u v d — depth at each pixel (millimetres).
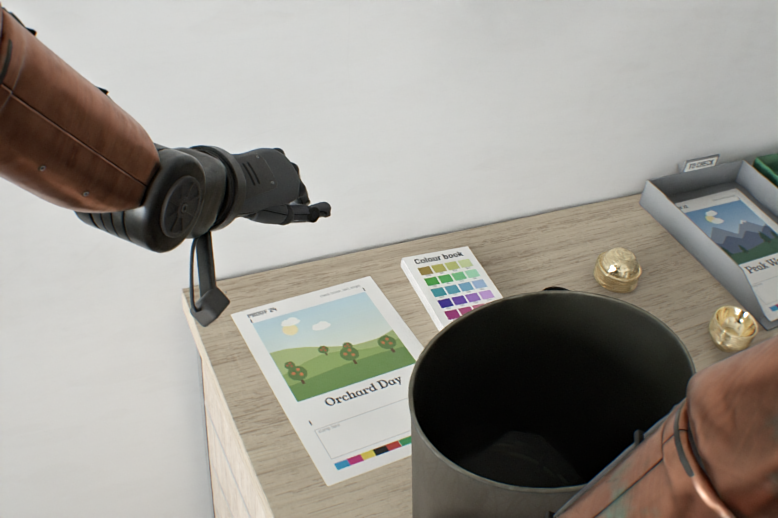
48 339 1093
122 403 1237
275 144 1056
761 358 285
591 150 1325
